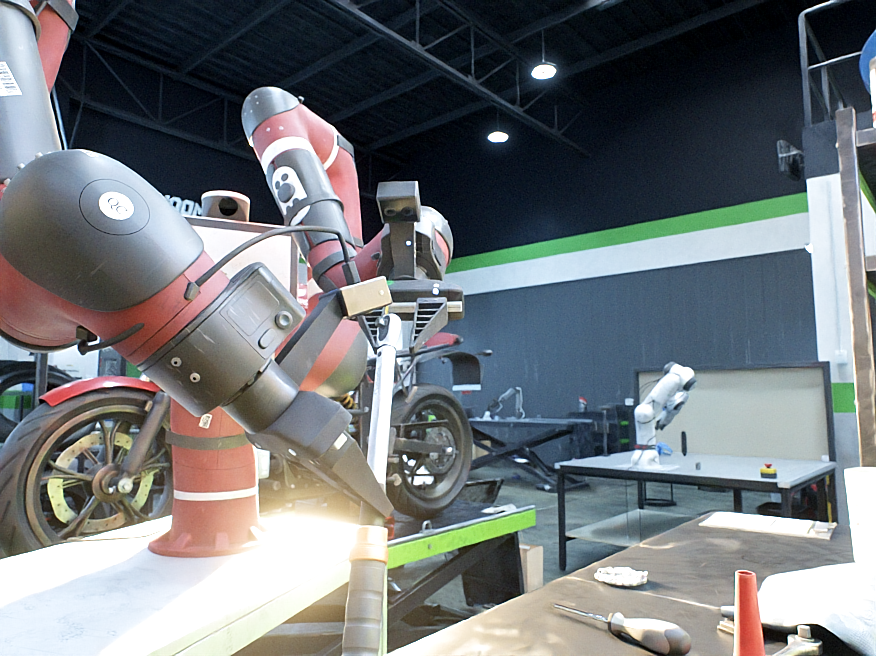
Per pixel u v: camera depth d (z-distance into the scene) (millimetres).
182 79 9096
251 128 1023
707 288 8574
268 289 424
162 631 662
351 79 9552
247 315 410
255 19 7765
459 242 11566
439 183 12007
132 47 8586
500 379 10730
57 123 7579
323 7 7783
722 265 8467
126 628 671
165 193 8981
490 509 3068
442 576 2572
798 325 7812
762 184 8212
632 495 7219
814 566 1018
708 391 4834
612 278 9508
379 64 9051
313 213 926
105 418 1849
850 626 669
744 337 8217
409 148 12230
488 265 11083
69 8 676
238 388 400
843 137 1438
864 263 1395
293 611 860
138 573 879
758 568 1008
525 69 9206
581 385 9712
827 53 7828
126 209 367
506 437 10557
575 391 9776
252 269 419
